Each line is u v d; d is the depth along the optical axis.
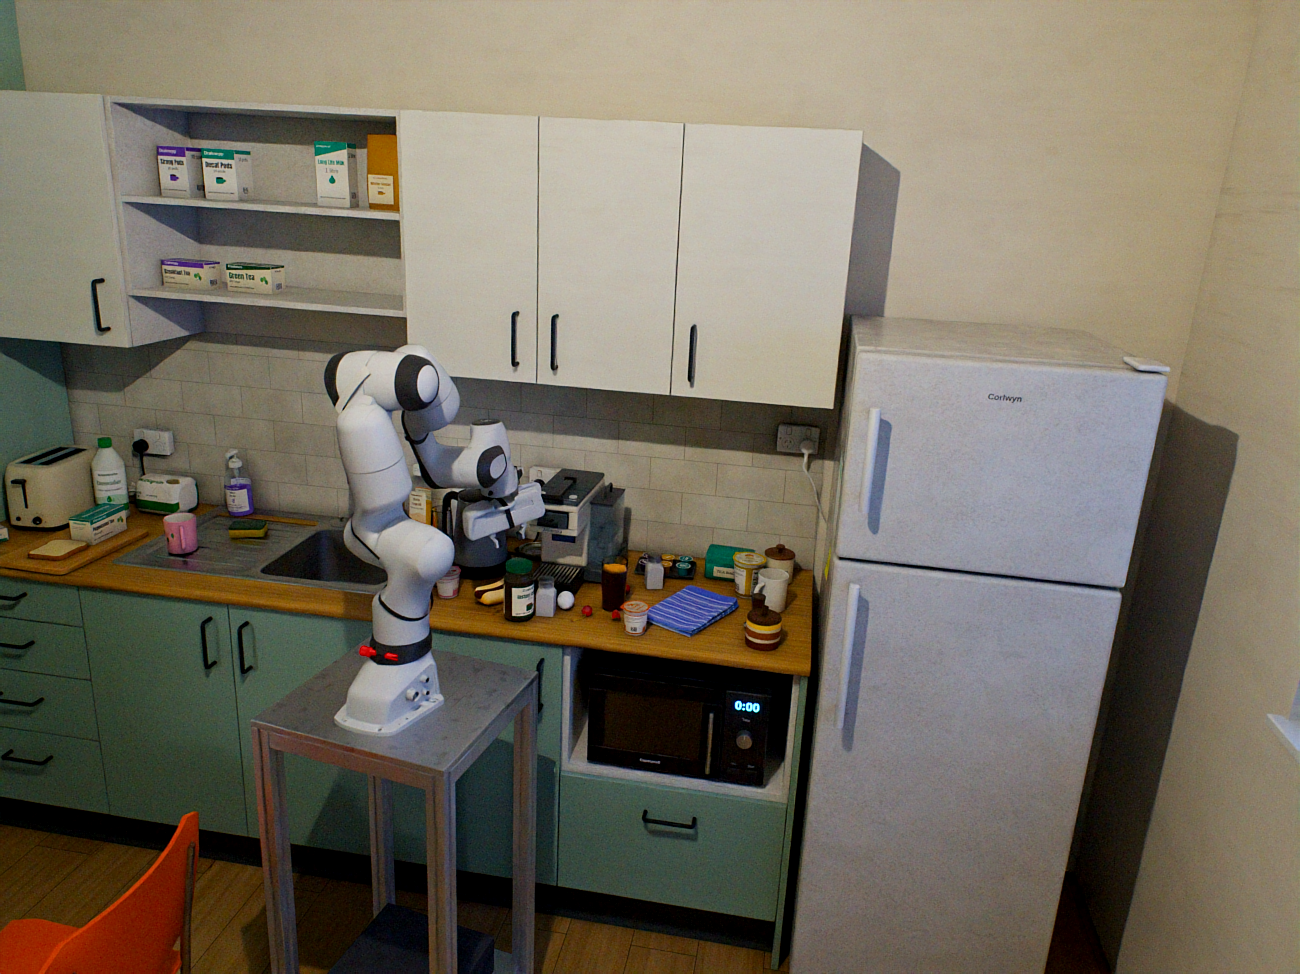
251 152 2.656
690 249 2.214
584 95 2.472
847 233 2.146
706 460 2.691
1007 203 2.376
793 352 2.242
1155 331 2.404
